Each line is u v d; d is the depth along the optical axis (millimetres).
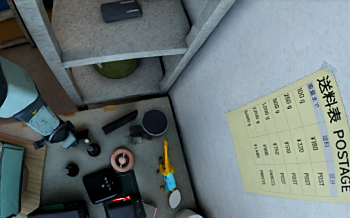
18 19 1120
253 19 328
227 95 459
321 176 234
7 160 413
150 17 509
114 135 726
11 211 403
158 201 697
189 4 546
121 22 478
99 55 435
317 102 236
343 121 196
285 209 311
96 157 681
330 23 189
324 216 221
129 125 754
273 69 311
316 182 243
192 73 617
